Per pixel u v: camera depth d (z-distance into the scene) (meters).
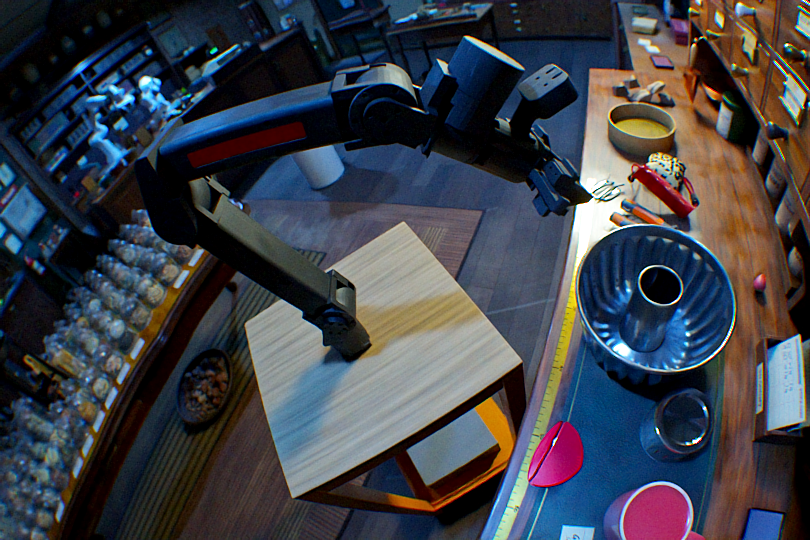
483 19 2.236
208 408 1.692
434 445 1.076
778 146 0.304
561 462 0.387
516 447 0.429
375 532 1.155
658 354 0.424
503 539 0.360
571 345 0.488
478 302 1.649
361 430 0.517
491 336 0.547
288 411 0.573
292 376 0.615
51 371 1.075
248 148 0.304
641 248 0.464
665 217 0.555
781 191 0.436
